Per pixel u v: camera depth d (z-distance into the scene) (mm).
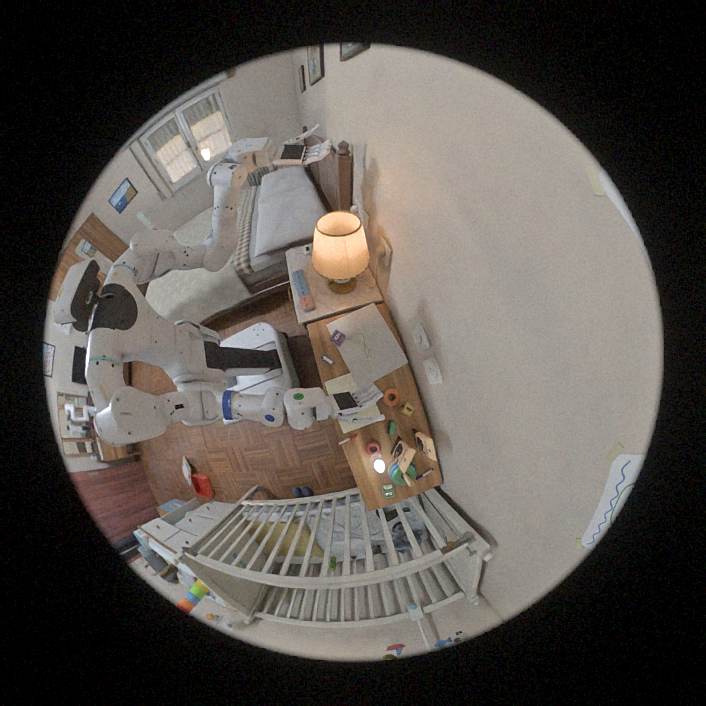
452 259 269
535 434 156
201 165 709
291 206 773
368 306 684
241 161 198
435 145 131
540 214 73
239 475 1028
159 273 269
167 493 821
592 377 63
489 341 247
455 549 217
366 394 543
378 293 721
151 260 205
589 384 67
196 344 461
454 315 328
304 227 748
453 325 342
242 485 1007
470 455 357
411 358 641
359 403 519
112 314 101
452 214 211
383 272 635
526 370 176
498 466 243
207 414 379
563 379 109
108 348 92
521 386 189
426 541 650
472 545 201
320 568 555
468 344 309
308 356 1264
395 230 420
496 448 254
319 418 454
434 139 121
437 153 142
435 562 201
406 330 611
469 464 362
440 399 489
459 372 363
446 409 462
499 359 232
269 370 861
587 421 63
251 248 830
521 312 165
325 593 315
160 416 200
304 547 601
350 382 613
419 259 376
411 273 440
